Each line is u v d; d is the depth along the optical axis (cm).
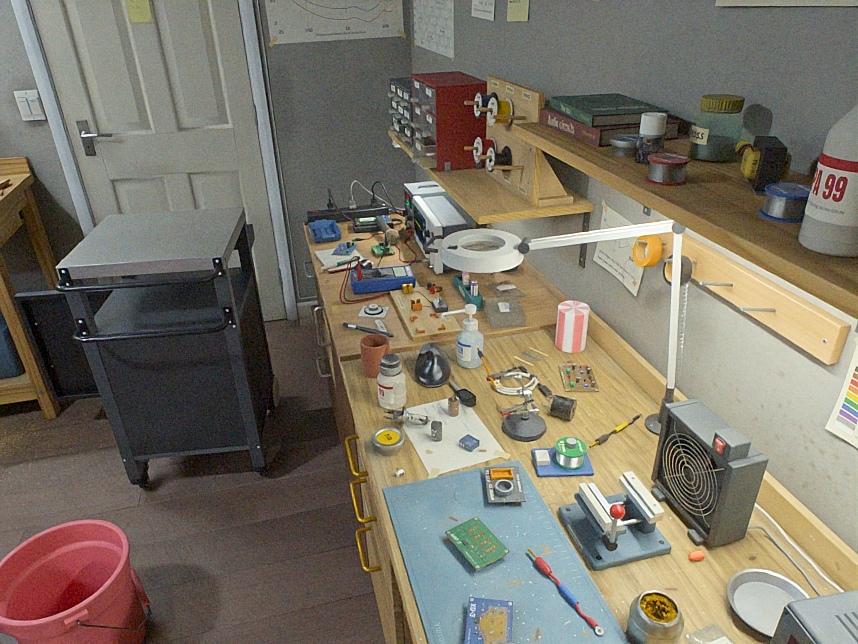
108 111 267.9
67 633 149.2
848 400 84.8
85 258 181.6
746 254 65.4
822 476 91.3
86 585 177.6
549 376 136.0
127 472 213.7
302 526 206.2
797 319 89.1
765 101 91.4
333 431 249.7
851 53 77.2
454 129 167.0
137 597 170.3
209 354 196.3
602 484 106.6
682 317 118.3
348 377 137.6
